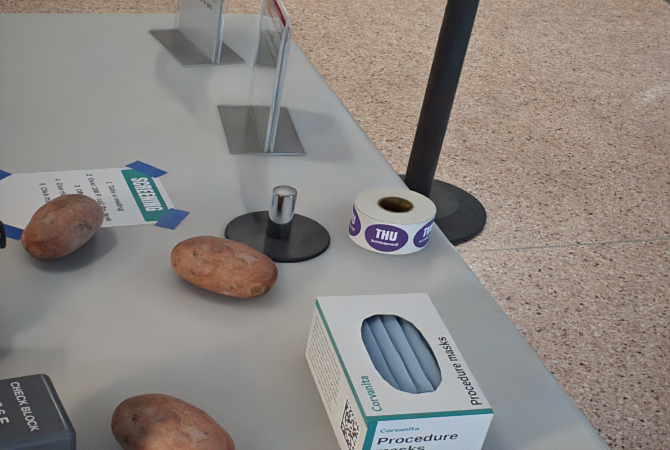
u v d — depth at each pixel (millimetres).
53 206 1196
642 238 2778
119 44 1731
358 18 3893
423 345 1027
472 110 3328
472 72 3588
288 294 1197
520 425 1054
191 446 911
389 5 4051
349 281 1233
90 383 1028
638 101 3552
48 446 841
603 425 2119
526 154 3112
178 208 1323
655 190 3018
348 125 1579
